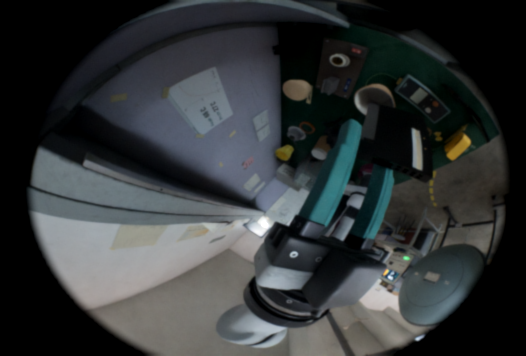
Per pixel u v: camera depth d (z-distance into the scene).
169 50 0.081
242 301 1.501
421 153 0.062
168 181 0.301
